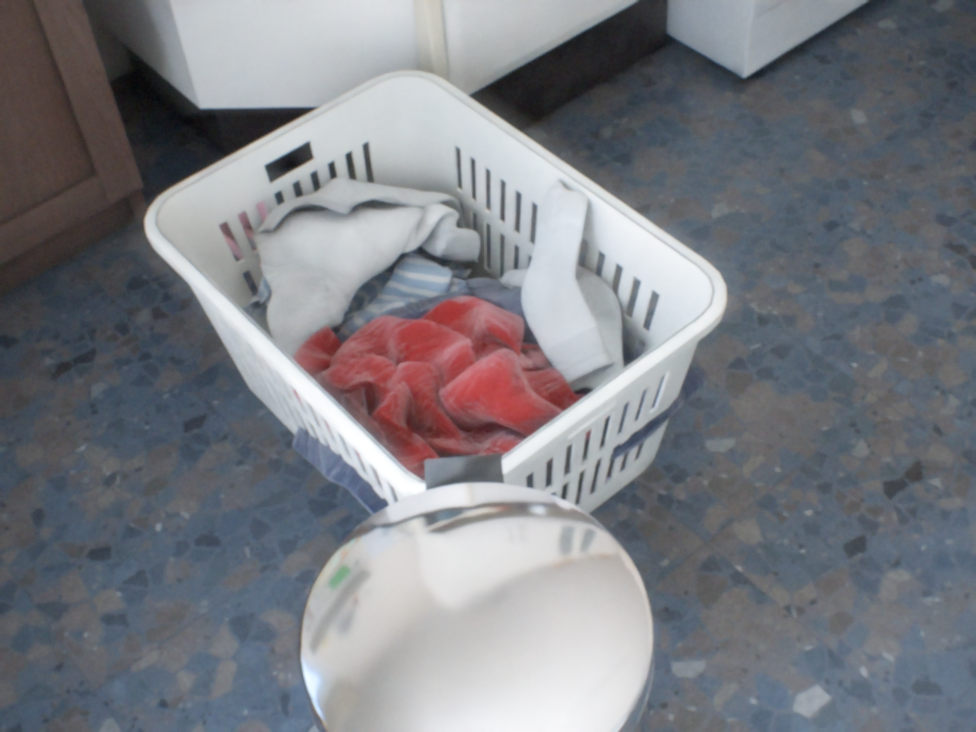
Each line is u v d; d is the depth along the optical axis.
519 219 1.755
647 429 1.366
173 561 1.418
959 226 1.701
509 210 1.532
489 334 1.392
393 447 1.274
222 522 1.449
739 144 1.835
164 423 1.550
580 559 0.913
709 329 1.266
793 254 1.682
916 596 1.339
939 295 1.621
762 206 1.746
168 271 1.725
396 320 1.378
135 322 1.665
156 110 1.962
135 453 1.521
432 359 1.356
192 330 1.650
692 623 1.333
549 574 0.902
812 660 1.298
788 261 1.674
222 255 1.513
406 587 0.900
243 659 1.333
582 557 0.915
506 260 1.585
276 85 1.676
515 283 1.470
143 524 1.453
